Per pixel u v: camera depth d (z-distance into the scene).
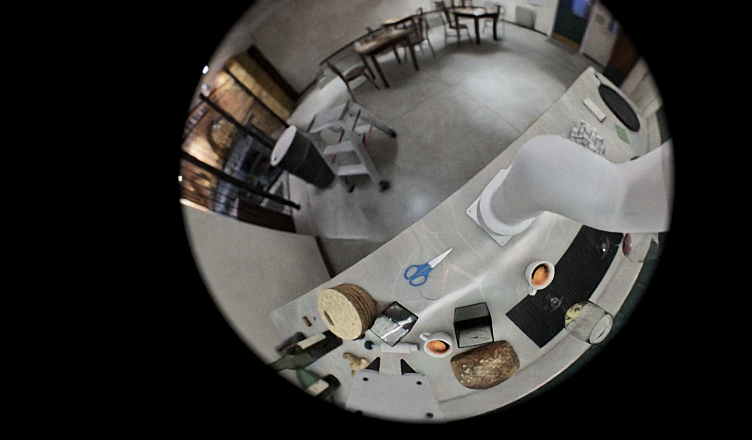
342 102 2.351
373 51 1.547
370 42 1.657
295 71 2.803
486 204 0.295
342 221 1.451
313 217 1.554
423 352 0.233
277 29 1.445
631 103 0.321
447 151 1.501
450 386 0.156
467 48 2.323
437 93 1.867
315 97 2.913
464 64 2.069
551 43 2.180
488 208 0.290
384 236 1.309
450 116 1.665
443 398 0.128
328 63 1.515
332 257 1.316
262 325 0.254
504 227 0.270
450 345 0.200
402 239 0.376
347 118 0.932
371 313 0.266
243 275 0.368
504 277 0.288
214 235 0.287
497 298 0.270
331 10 2.015
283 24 1.459
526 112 1.494
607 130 0.335
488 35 2.553
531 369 0.121
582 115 0.388
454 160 1.450
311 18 1.866
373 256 0.372
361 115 1.098
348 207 1.498
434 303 0.296
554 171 0.100
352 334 0.206
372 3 2.455
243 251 0.470
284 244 0.910
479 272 0.308
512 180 0.154
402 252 0.363
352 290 0.289
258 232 0.698
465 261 0.326
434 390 0.152
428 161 1.502
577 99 0.419
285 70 2.538
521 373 0.126
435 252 0.348
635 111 0.299
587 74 0.468
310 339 0.188
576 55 1.885
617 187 0.070
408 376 0.072
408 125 1.736
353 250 1.309
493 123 1.520
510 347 0.174
